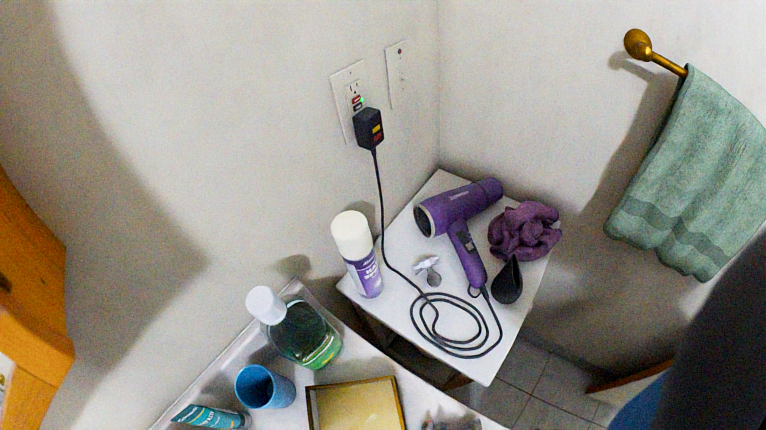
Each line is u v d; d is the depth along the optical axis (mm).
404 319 477
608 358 735
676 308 401
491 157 617
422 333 449
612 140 377
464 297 488
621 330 612
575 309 728
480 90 518
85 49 98
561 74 378
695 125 188
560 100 411
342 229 370
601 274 573
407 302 499
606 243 513
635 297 512
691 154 211
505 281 439
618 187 418
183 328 281
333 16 286
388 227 625
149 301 230
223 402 358
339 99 354
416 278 530
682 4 124
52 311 73
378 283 482
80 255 148
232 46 212
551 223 525
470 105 560
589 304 667
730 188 162
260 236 347
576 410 759
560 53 353
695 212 235
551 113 442
